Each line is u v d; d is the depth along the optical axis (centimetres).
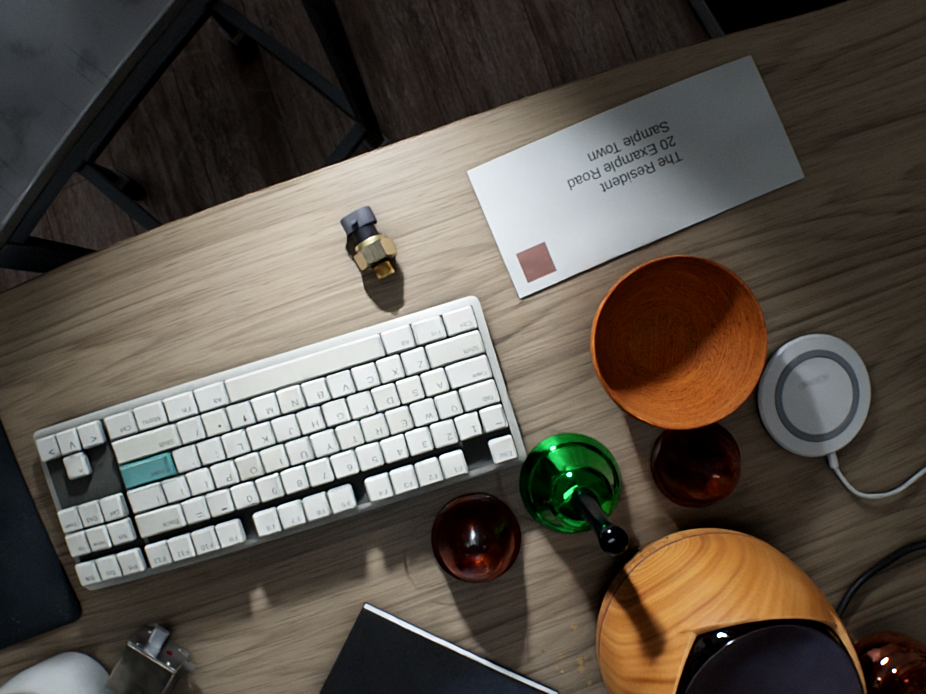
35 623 46.3
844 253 45.4
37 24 42.4
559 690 46.8
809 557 46.3
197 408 43.5
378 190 45.2
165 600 46.5
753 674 34.0
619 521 46.2
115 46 42.5
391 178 45.2
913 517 46.2
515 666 46.7
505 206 45.1
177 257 45.4
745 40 44.7
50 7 42.4
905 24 44.6
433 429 42.9
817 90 44.8
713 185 45.0
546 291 45.5
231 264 45.5
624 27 117.2
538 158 44.9
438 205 45.3
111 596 46.5
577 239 45.2
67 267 45.5
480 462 44.1
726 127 44.8
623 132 44.8
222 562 46.4
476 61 117.5
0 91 42.6
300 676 46.7
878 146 45.0
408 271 45.5
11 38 42.5
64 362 45.8
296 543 46.3
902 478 46.1
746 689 34.1
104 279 45.5
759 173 44.9
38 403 45.9
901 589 46.4
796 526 46.2
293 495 44.2
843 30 44.6
